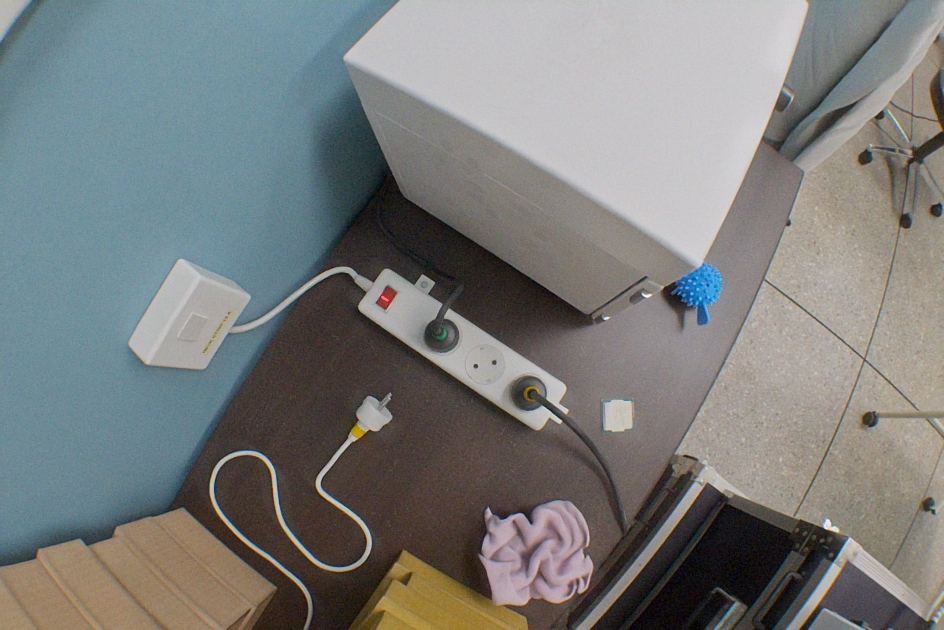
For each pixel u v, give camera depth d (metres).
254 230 0.389
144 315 0.307
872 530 1.052
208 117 0.268
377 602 0.336
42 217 0.186
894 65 0.375
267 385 0.495
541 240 0.364
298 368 0.497
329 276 0.517
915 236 1.250
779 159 0.522
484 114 0.264
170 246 0.302
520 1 0.282
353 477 0.470
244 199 0.353
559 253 0.365
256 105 0.302
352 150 0.459
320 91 0.356
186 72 0.229
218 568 0.408
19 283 0.187
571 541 0.424
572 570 0.407
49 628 0.173
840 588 0.378
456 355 0.456
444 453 0.472
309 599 0.438
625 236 0.265
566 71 0.268
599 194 0.250
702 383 0.472
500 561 0.426
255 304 0.460
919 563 0.978
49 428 0.252
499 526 0.425
